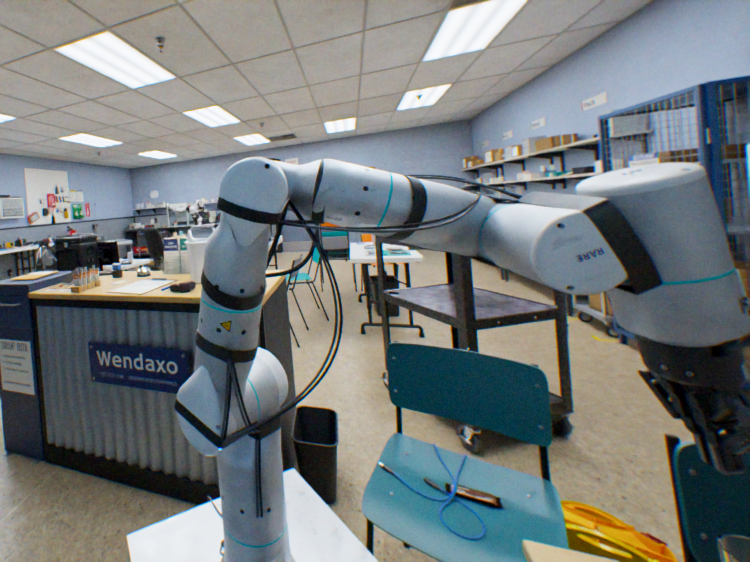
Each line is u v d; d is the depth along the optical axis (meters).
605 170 2.740
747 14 2.327
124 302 1.700
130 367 1.695
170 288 1.668
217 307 0.553
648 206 0.385
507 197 6.121
